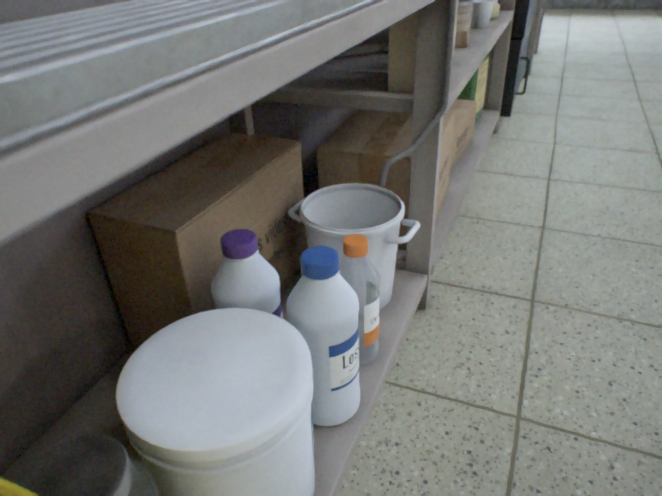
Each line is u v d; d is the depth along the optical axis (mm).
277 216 838
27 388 641
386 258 804
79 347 709
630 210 1290
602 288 1024
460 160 1393
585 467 692
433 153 824
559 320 948
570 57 2735
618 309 968
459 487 675
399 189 951
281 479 488
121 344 785
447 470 697
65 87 178
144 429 439
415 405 794
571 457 706
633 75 2375
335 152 960
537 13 2319
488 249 1164
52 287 650
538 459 706
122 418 451
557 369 845
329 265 559
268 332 540
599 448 716
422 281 927
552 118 1910
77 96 183
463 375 843
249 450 434
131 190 722
